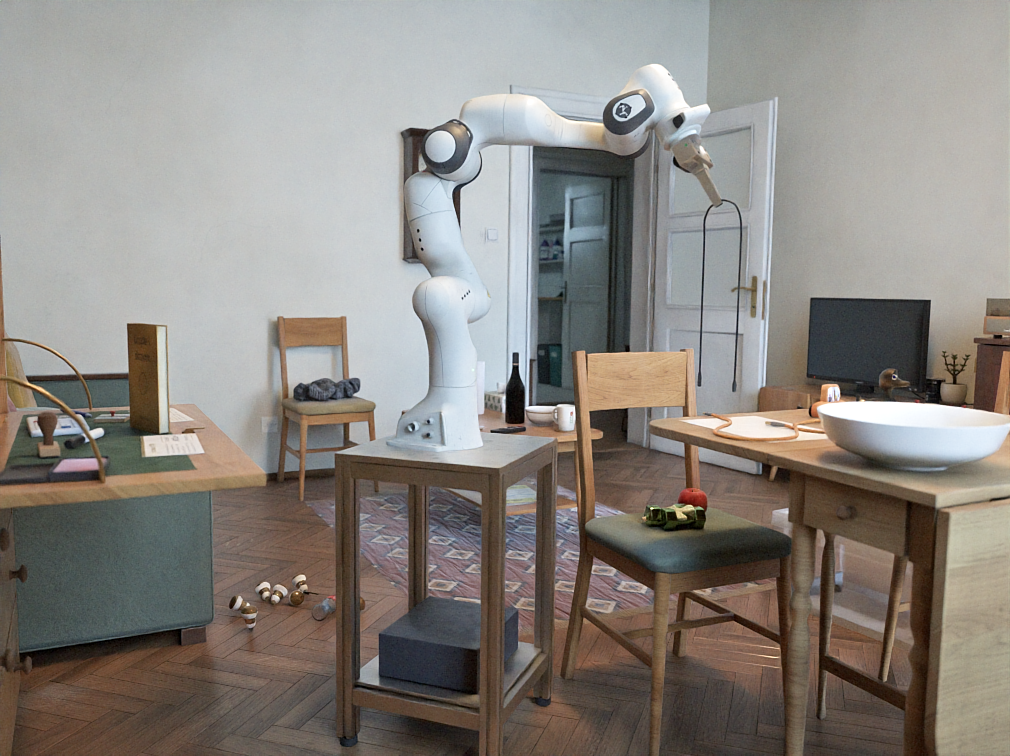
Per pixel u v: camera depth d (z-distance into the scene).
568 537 3.634
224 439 1.639
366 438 4.893
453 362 1.945
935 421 1.562
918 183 4.310
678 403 2.380
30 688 2.233
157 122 4.261
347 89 4.659
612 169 7.870
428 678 1.947
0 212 4.004
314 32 4.554
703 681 2.323
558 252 9.415
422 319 1.899
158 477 1.310
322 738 2.005
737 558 1.978
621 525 2.131
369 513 3.979
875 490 1.347
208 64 4.339
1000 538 1.288
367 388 4.868
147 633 2.458
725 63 5.534
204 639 2.530
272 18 4.454
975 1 4.009
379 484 4.592
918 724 1.333
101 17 4.111
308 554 3.378
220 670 2.353
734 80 5.465
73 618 2.363
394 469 1.860
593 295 8.494
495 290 5.162
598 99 5.314
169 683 2.271
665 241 5.485
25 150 4.025
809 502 1.499
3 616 1.631
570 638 2.299
